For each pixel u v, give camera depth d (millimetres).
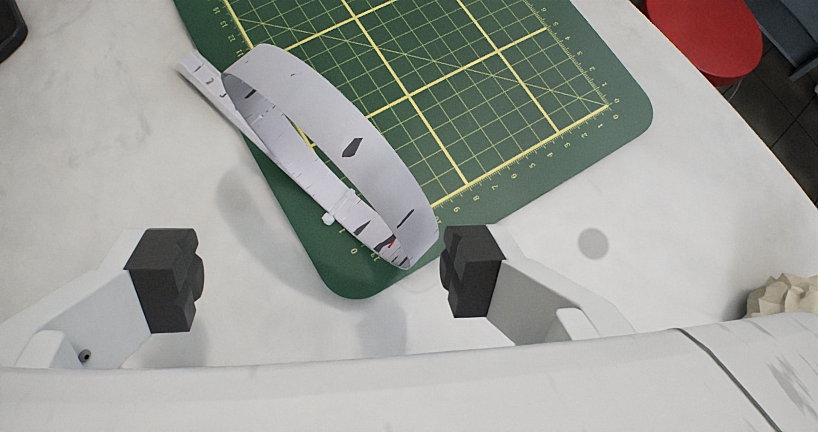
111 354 75
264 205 176
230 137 182
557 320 76
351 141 95
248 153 181
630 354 59
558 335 75
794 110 1089
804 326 67
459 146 184
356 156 95
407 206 104
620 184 188
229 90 128
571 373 55
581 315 76
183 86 187
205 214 173
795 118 1082
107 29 193
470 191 179
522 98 191
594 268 177
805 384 56
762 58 1126
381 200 99
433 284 172
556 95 193
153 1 199
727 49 769
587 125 190
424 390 50
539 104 191
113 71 188
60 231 168
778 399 53
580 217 183
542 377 54
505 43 198
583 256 178
